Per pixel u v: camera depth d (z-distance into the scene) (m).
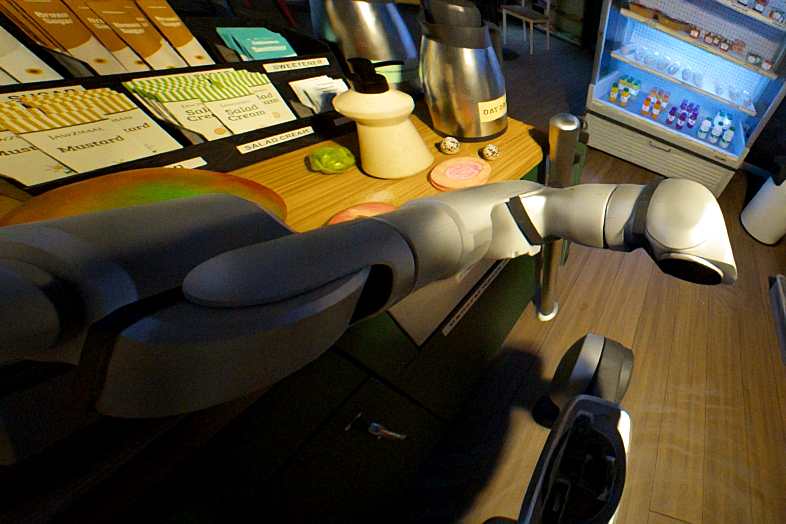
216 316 0.087
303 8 2.055
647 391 0.913
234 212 0.111
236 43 0.327
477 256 0.186
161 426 0.164
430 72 0.371
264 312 0.093
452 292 0.440
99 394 0.080
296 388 0.245
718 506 0.758
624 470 0.271
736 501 0.778
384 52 0.412
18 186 0.196
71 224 0.085
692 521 0.719
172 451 0.168
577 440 0.268
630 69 2.083
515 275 0.686
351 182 0.327
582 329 0.995
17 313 0.076
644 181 1.870
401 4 2.886
